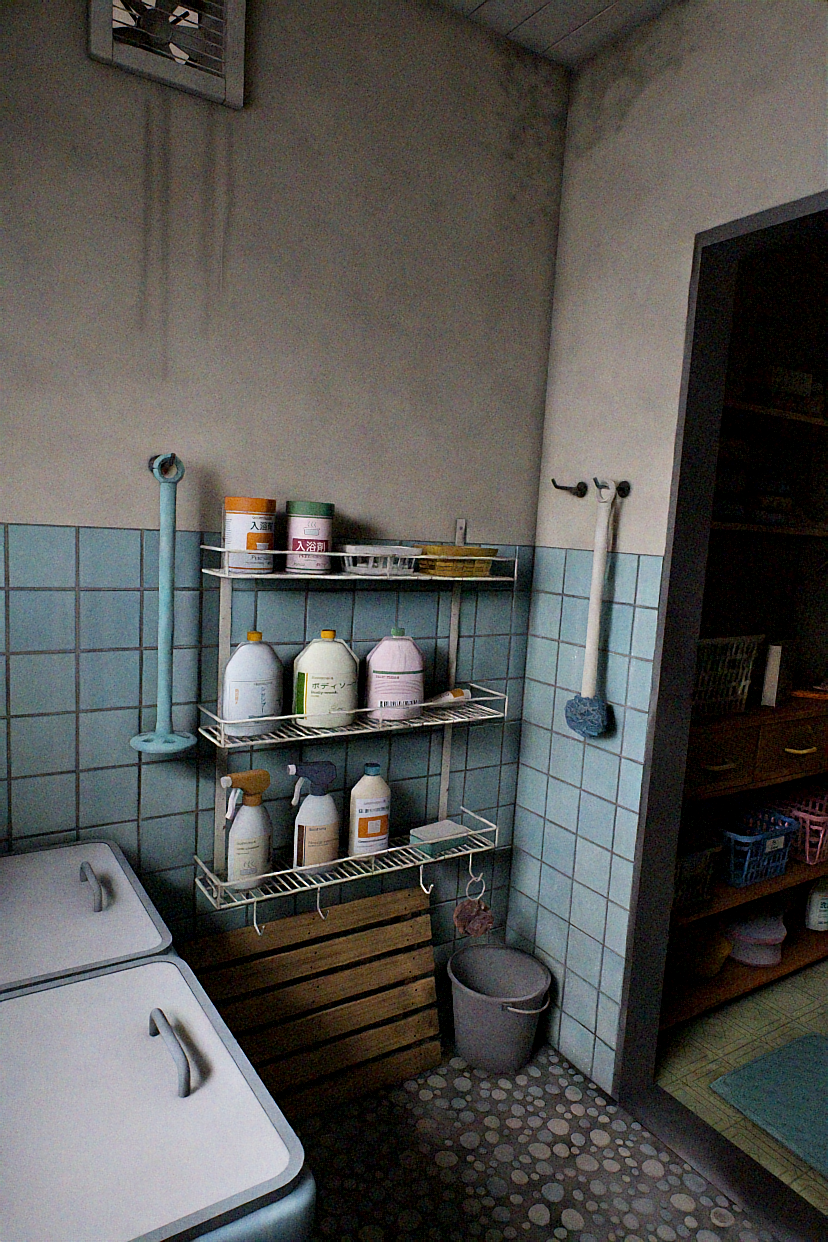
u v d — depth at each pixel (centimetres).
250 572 139.5
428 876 186.6
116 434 135.7
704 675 184.7
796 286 233.0
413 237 161.3
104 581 137.8
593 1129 164.3
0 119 120.4
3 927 110.5
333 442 158.0
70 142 125.9
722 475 193.2
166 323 137.6
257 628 154.5
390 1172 150.2
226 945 156.7
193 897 155.1
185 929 155.1
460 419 173.8
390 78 153.8
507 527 185.2
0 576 128.9
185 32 130.8
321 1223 138.5
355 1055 169.1
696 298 150.4
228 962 161.2
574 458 178.7
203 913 157.1
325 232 151.0
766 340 228.9
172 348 138.7
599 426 172.1
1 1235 64.2
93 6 123.0
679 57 152.5
